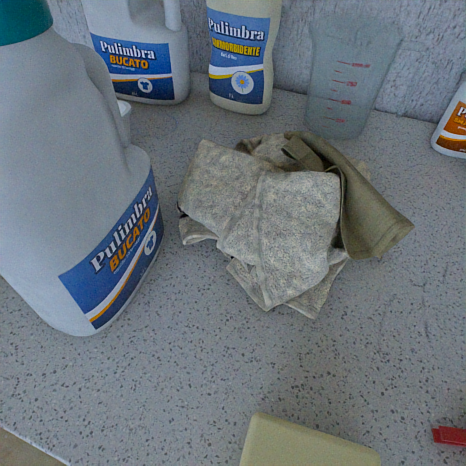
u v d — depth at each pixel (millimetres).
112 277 286
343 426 270
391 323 329
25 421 268
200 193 372
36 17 170
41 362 298
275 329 323
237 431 267
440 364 304
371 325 327
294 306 329
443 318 333
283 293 319
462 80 515
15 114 174
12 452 992
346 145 515
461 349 313
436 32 484
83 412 273
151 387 287
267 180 353
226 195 364
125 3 461
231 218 347
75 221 222
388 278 362
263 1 432
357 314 334
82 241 236
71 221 219
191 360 302
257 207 344
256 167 383
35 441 259
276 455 215
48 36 183
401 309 339
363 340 317
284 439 221
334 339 317
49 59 182
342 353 309
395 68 539
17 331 316
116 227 269
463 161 497
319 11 522
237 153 389
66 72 192
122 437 262
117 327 321
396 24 496
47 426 266
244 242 335
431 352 311
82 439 261
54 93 189
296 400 282
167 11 484
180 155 491
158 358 303
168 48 503
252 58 491
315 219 329
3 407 274
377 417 275
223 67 518
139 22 483
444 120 483
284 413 276
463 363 304
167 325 323
